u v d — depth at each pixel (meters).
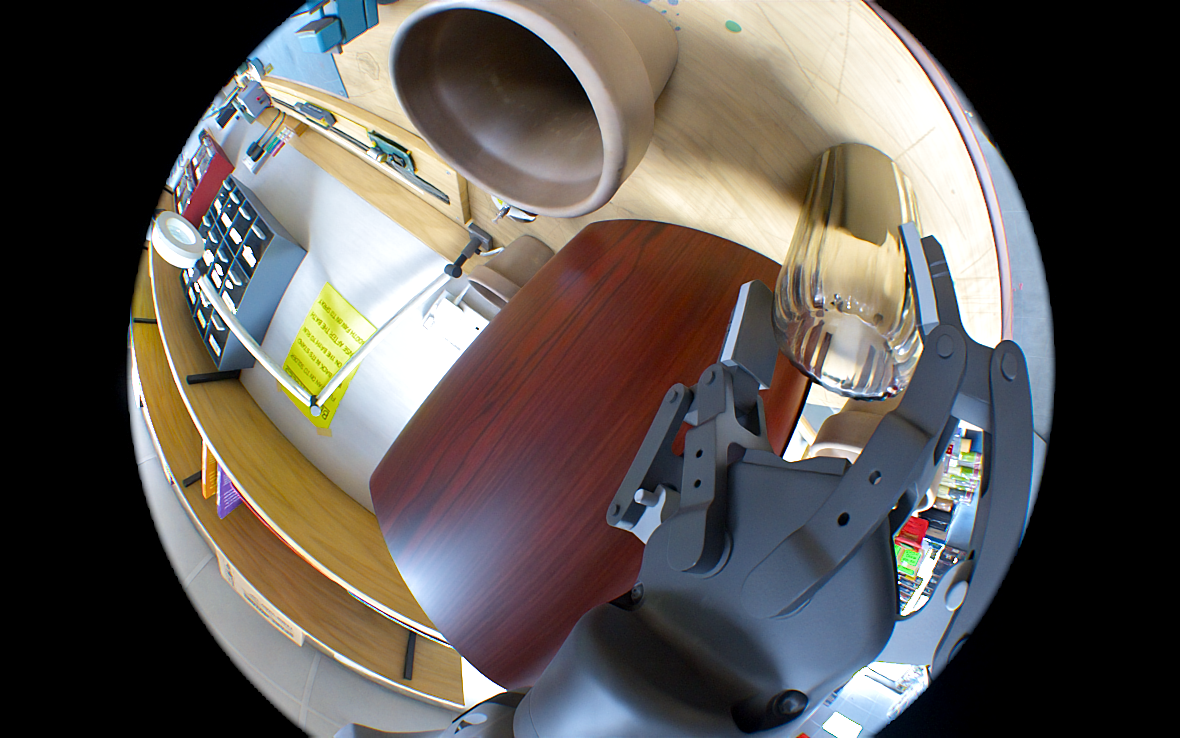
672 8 0.060
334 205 0.466
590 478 0.157
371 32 0.088
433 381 0.571
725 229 0.197
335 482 0.502
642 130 0.071
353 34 0.056
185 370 0.182
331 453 0.500
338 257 0.487
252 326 0.362
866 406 0.135
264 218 0.299
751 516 0.062
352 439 0.518
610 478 0.155
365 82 0.178
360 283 0.511
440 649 0.518
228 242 0.258
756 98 0.090
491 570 0.145
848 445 0.127
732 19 0.052
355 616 0.420
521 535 0.151
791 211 0.142
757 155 0.124
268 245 0.309
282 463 0.385
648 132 0.075
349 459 0.515
